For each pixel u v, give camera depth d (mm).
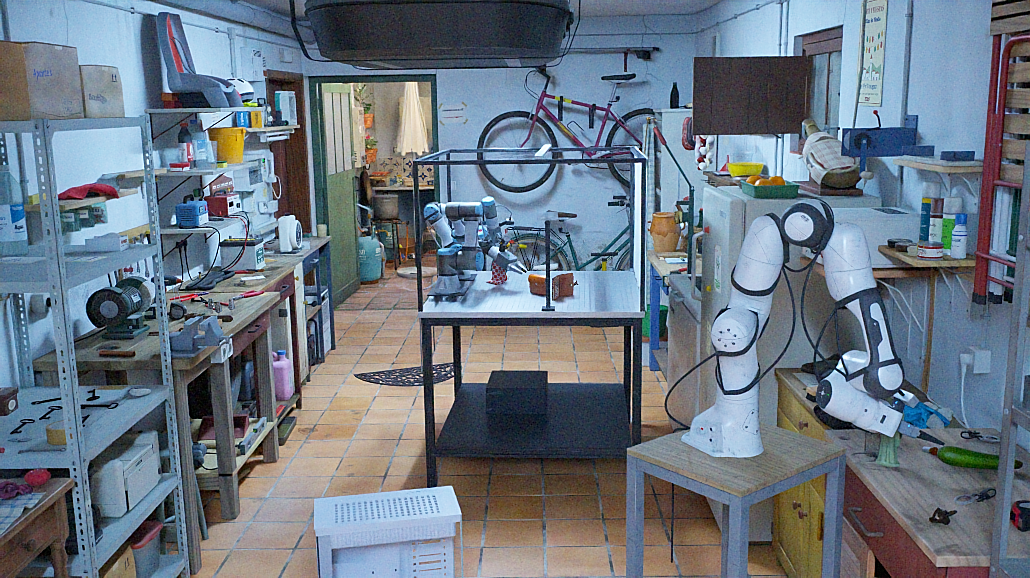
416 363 6746
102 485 3155
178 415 3618
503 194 8103
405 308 8561
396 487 4569
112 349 3723
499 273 4996
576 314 4276
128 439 3435
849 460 2566
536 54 2641
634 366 4314
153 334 3950
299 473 4761
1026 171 1817
